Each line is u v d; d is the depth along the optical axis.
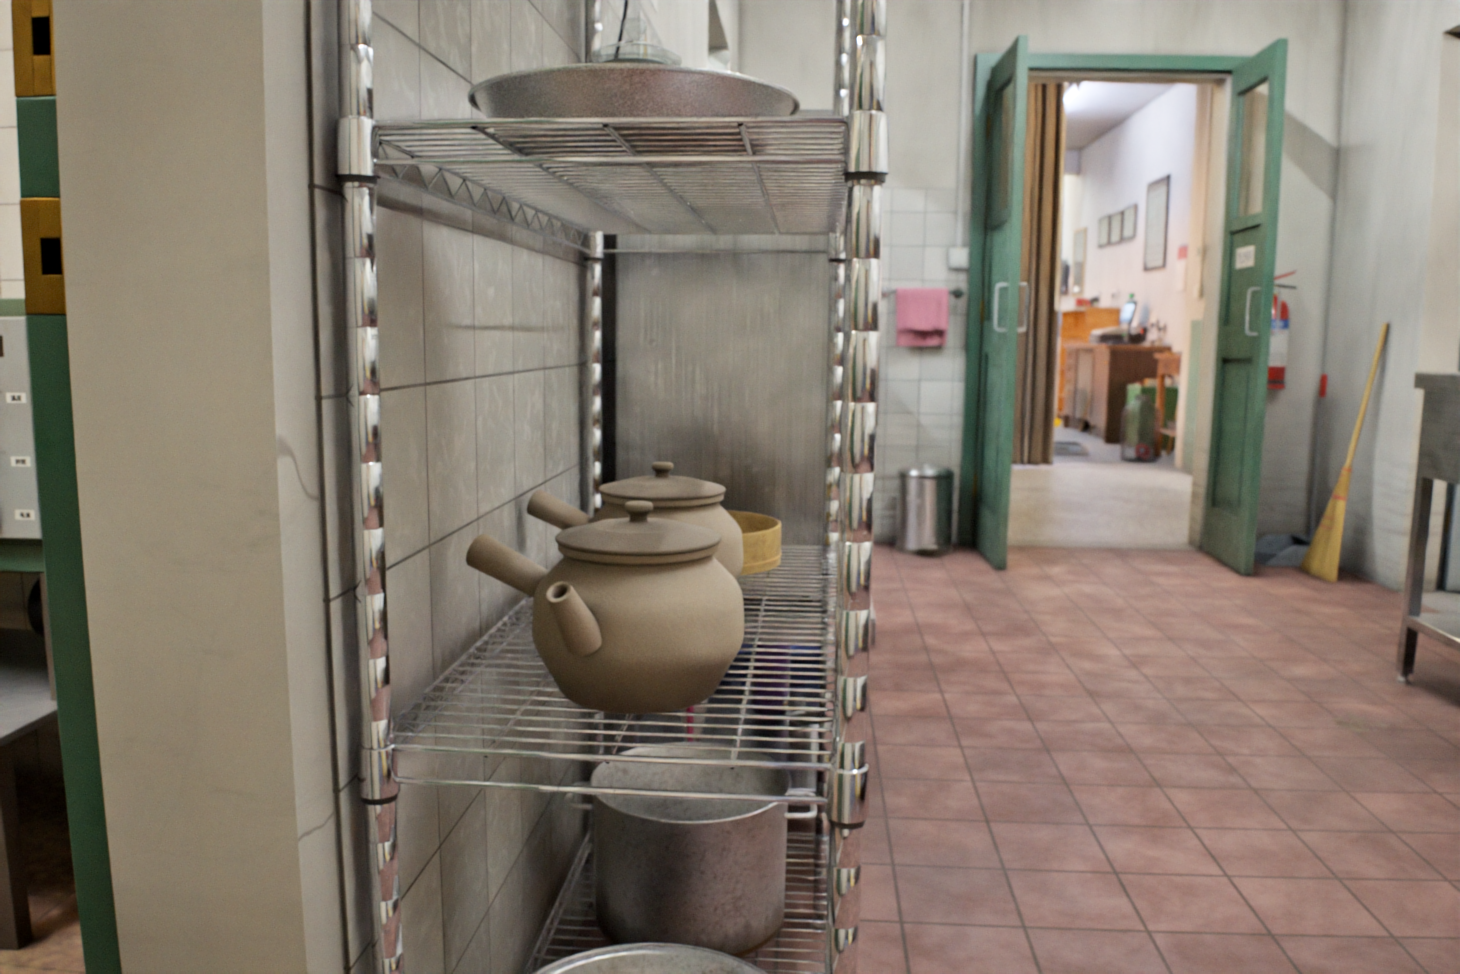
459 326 1.090
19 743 2.274
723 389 1.770
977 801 2.245
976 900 1.844
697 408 1.778
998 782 2.342
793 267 1.734
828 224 1.492
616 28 1.887
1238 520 4.463
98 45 0.702
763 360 1.758
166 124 0.706
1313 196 4.712
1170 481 7.364
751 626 1.770
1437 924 1.744
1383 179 4.282
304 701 0.779
